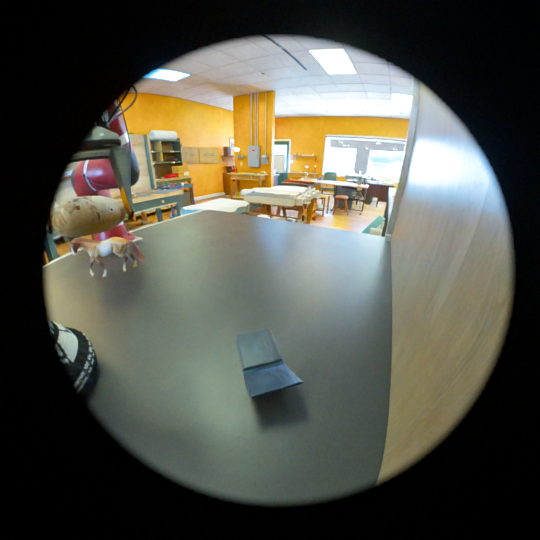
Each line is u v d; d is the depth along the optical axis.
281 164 8.255
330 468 0.243
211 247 0.905
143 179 2.829
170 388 0.339
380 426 0.292
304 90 4.655
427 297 0.298
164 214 5.017
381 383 0.361
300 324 0.498
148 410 0.300
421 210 0.468
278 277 0.692
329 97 5.072
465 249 0.204
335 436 0.282
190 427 0.285
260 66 3.329
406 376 0.289
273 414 0.312
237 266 0.754
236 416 0.306
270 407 0.322
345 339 0.459
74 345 0.314
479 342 0.138
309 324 0.498
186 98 5.163
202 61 2.931
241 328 0.480
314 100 5.459
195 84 4.123
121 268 0.712
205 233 1.070
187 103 5.326
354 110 6.156
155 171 5.155
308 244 0.974
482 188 0.178
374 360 0.408
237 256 0.830
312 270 0.744
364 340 0.456
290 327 0.488
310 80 3.968
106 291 0.582
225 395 0.337
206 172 6.766
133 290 0.595
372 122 6.758
